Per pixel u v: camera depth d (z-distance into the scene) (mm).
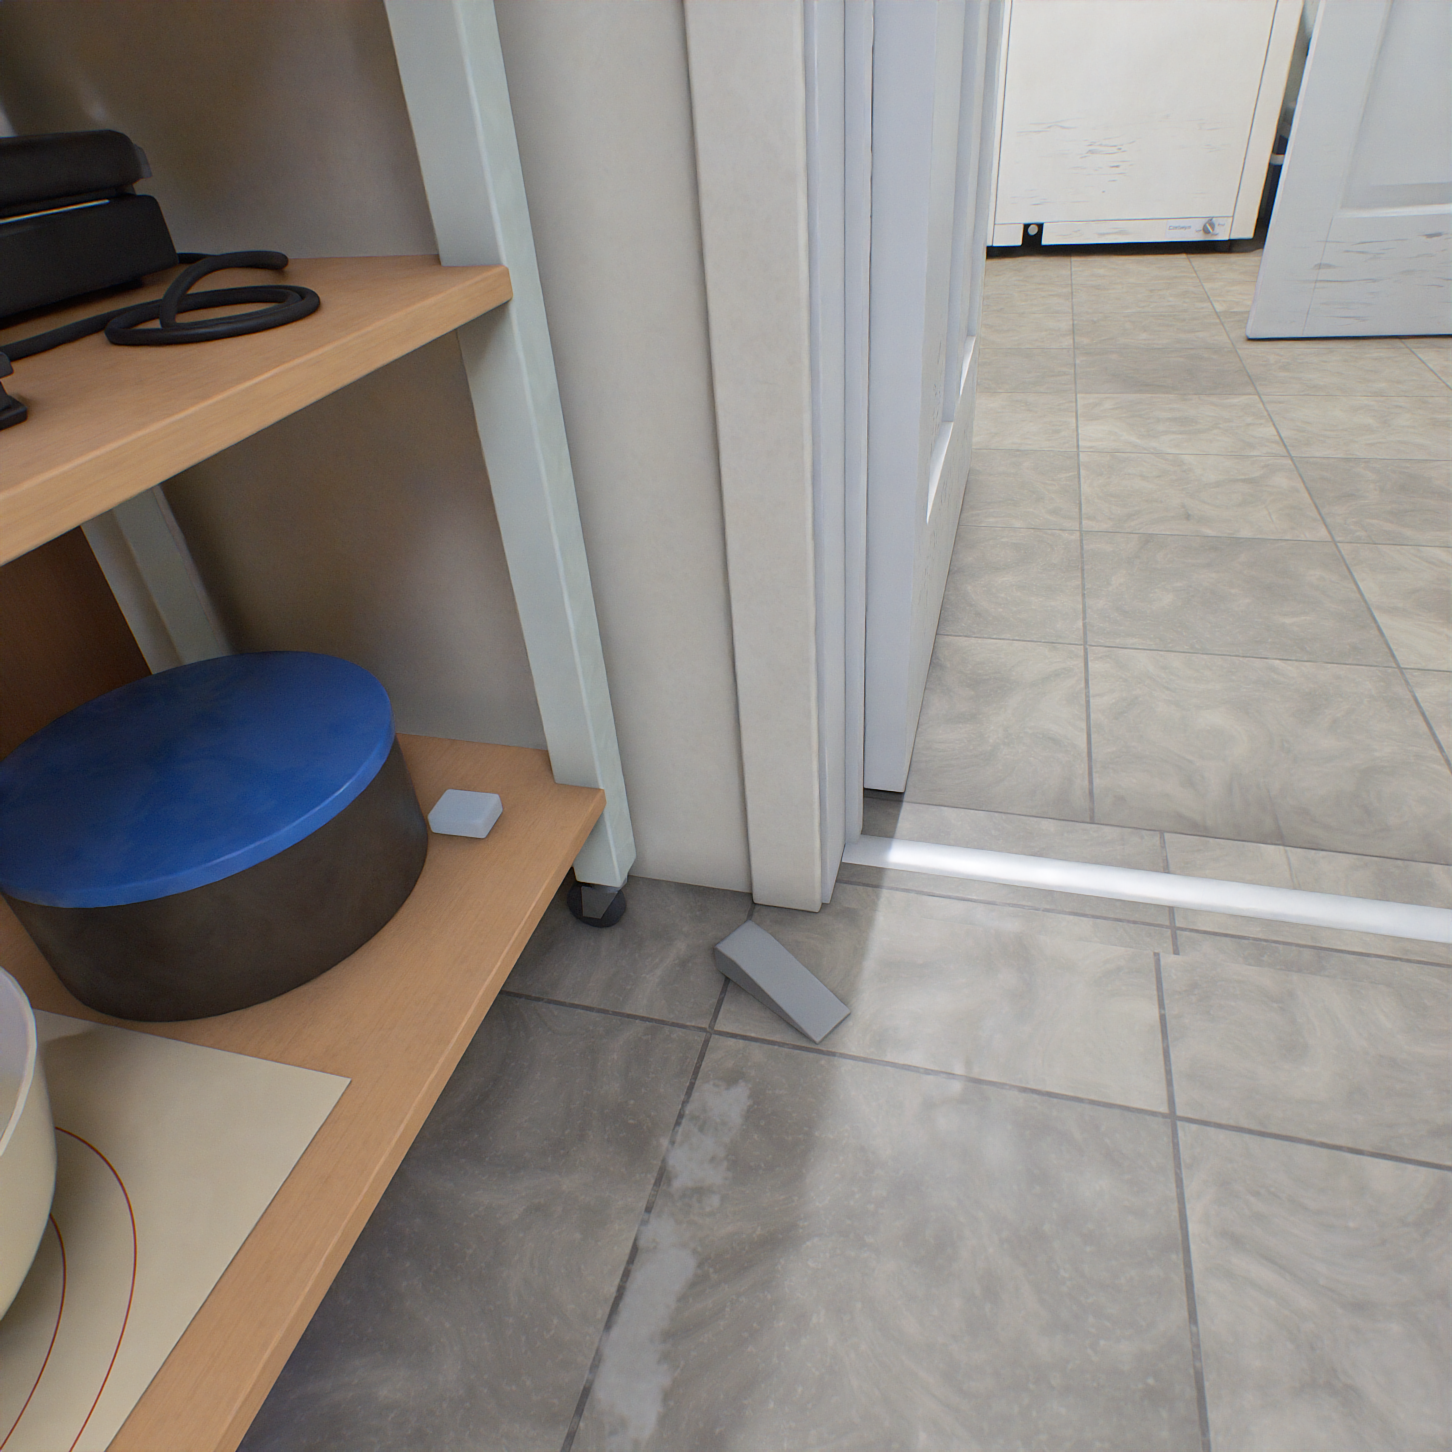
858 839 906
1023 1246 602
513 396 564
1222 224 2839
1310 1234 596
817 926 829
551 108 545
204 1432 399
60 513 291
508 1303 595
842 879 873
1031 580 1308
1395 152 1903
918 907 839
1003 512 1494
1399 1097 665
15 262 462
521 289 540
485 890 648
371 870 603
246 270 566
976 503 1528
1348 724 1005
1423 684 1053
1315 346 2077
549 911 865
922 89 622
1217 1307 566
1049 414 1843
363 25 546
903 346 714
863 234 611
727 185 530
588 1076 723
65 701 786
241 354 393
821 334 577
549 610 646
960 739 1030
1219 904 814
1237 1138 649
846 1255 605
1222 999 740
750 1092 703
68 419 332
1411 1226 595
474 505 709
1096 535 1406
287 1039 559
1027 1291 580
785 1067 718
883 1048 725
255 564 799
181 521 794
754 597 675
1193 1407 527
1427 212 1945
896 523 795
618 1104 702
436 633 790
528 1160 671
